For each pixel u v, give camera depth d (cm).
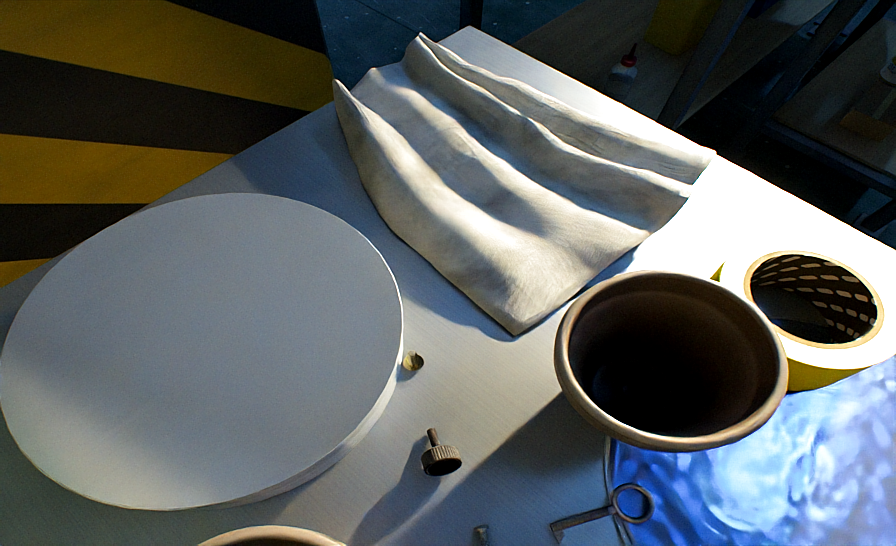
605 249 41.0
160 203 44.8
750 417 26.2
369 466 34.2
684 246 43.1
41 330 33.8
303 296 35.2
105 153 63.5
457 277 40.5
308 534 23.7
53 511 32.7
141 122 63.9
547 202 42.2
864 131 138.3
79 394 31.7
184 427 30.8
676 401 35.1
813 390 36.8
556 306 39.5
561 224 41.7
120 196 69.5
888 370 37.6
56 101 55.3
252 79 70.7
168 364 32.7
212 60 64.5
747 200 45.6
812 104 144.9
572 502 33.2
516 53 55.0
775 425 35.6
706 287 30.1
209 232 37.7
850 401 36.4
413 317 39.6
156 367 32.6
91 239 37.3
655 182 41.8
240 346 33.4
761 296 40.8
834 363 32.0
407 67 50.3
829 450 34.8
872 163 134.2
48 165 59.7
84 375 32.3
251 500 31.4
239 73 68.6
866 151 136.2
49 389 31.8
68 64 53.5
